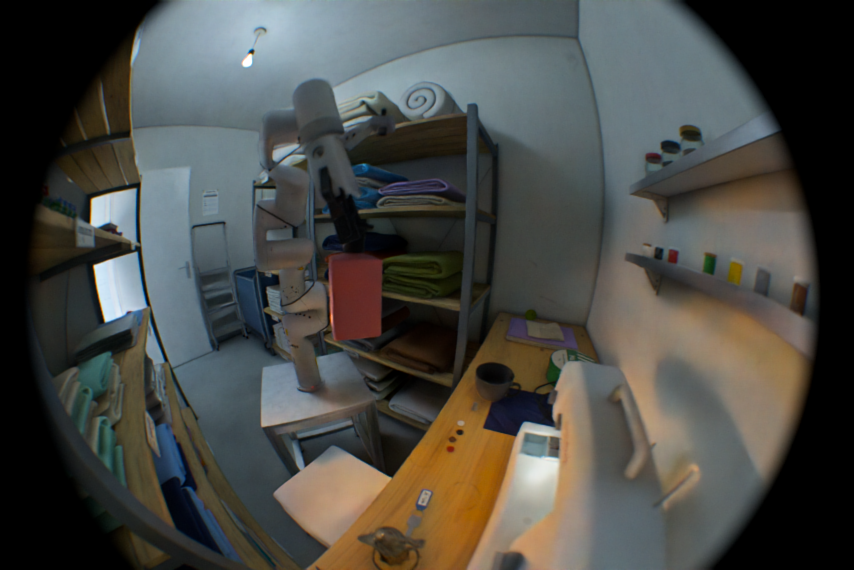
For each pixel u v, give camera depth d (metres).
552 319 1.201
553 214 1.054
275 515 0.613
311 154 0.262
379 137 0.933
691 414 0.167
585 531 0.079
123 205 0.673
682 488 0.098
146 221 0.978
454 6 0.530
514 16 0.526
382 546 0.138
